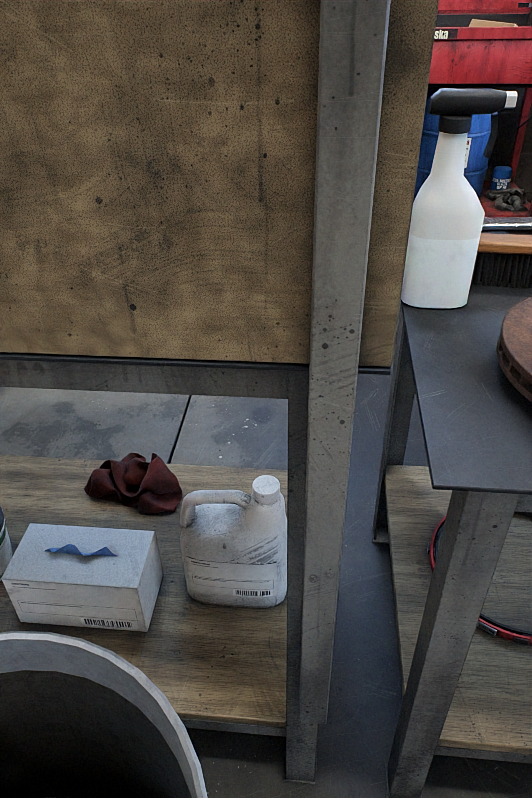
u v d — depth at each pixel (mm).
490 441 628
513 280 888
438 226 777
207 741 1143
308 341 514
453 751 945
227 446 1806
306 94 401
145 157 436
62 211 466
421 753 947
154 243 474
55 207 465
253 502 1018
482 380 713
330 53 368
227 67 396
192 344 527
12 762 801
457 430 643
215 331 517
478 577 683
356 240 436
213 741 1143
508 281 896
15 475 1438
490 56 2441
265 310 500
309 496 597
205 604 1149
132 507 1349
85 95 414
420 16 369
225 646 1080
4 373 600
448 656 782
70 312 520
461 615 728
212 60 394
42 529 1134
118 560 1073
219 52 391
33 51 401
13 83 414
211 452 1786
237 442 1819
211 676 1036
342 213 426
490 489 575
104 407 1969
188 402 2001
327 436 549
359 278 454
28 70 409
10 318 530
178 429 1877
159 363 543
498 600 1120
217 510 1086
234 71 397
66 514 1336
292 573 735
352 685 1223
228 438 1835
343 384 513
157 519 1319
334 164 406
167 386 590
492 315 834
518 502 616
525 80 2479
